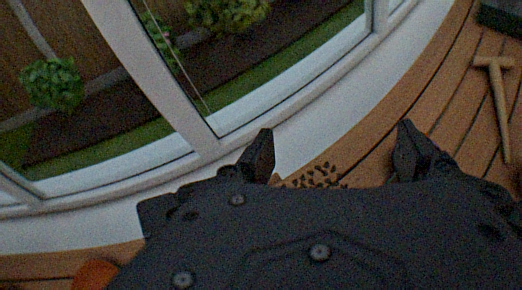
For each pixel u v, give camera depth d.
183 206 0.054
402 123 0.081
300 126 0.559
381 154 0.243
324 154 0.295
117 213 0.438
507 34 0.226
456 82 0.252
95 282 0.146
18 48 1.686
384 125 0.283
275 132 0.575
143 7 2.044
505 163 0.095
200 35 2.324
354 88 0.586
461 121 0.193
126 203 0.470
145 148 0.672
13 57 1.689
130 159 0.635
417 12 0.704
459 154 0.157
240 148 0.567
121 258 0.196
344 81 0.627
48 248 0.299
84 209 0.452
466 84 0.234
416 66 0.341
